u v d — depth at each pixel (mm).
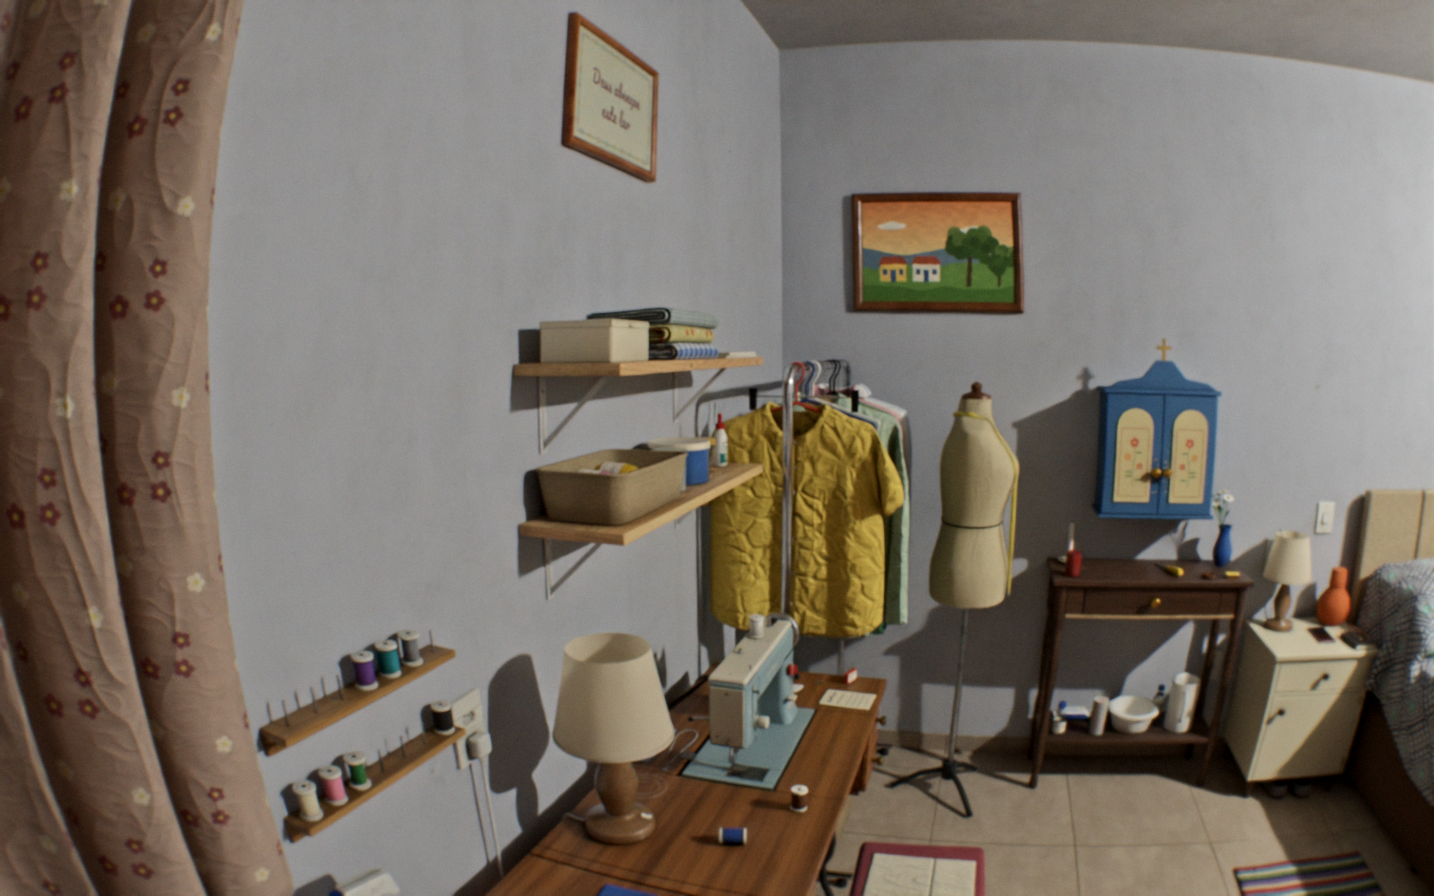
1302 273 2287
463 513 1140
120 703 434
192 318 528
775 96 2783
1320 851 1709
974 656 2806
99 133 400
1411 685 1666
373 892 747
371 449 944
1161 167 2429
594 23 1442
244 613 728
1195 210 2405
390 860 916
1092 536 2635
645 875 1091
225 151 675
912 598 2864
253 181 721
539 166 1302
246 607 732
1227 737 2427
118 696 434
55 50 376
